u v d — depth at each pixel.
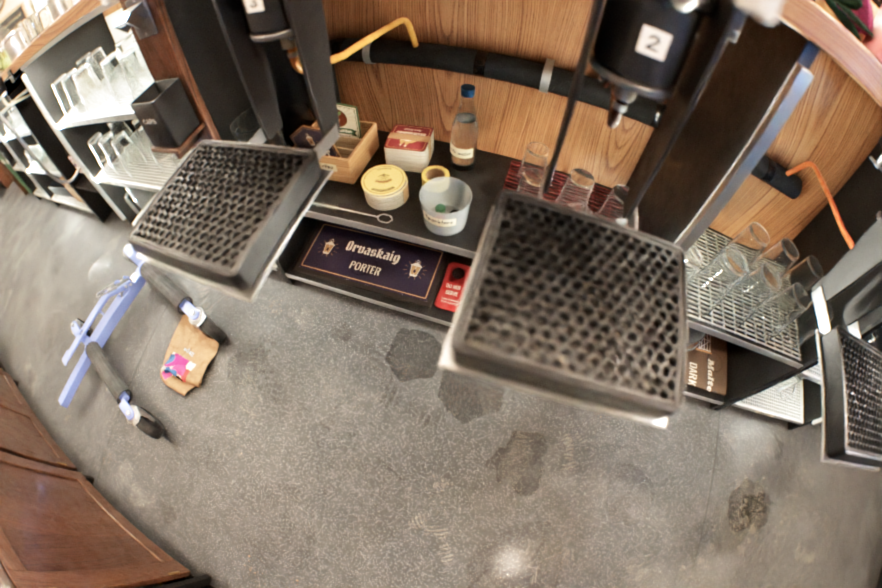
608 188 0.824
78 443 0.886
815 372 0.649
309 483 0.927
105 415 0.951
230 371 1.057
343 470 0.949
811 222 0.657
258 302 1.164
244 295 0.342
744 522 0.840
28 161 1.067
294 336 1.115
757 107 0.291
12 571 0.172
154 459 0.910
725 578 0.759
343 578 0.813
